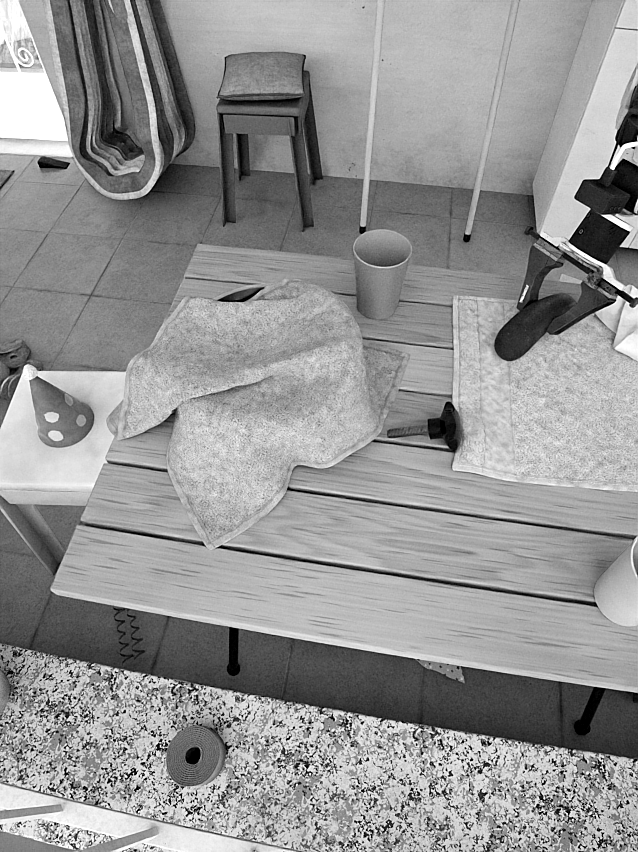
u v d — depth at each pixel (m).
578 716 1.152
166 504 0.630
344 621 0.556
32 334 1.771
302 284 0.701
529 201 2.117
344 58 1.834
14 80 2.157
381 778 0.702
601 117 1.546
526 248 1.966
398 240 0.729
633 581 0.479
